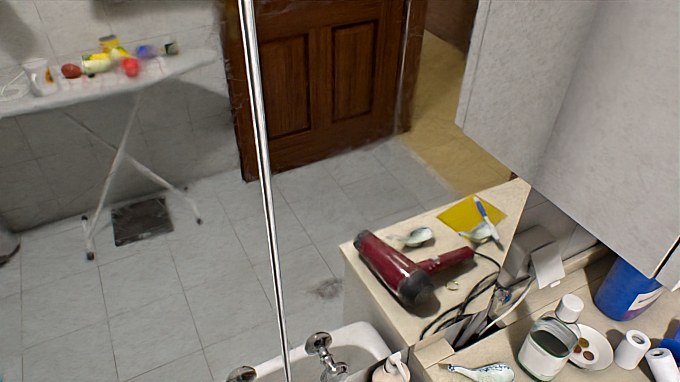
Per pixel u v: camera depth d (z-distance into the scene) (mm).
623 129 418
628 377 948
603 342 985
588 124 449
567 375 950
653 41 374
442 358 974
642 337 933
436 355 979
